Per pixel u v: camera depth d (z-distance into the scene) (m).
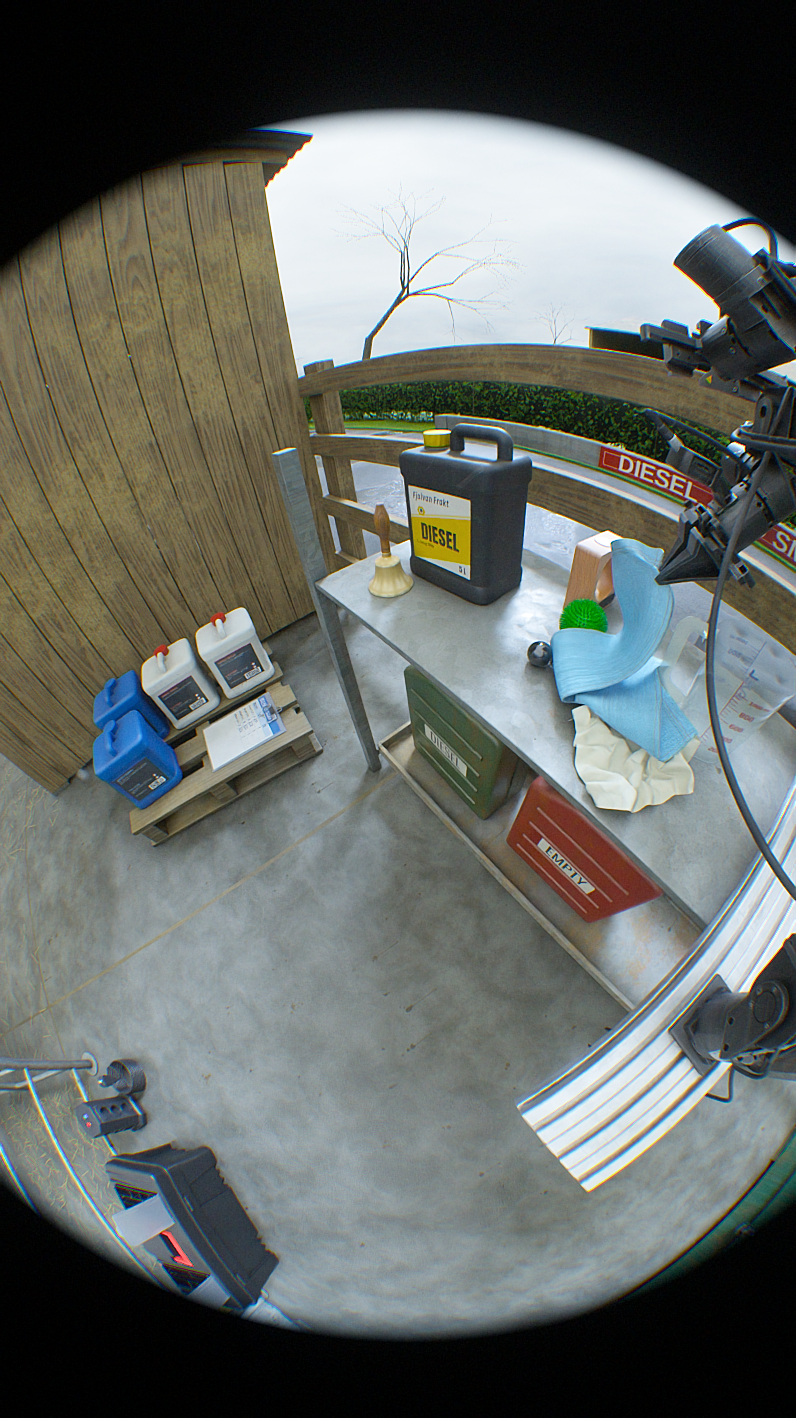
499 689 0.464
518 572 0.577
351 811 1.194
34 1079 0.383
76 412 0.550
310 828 1.166
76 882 1.039
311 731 1.236
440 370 0.572
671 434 0.198
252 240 0.395
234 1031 0.759
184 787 1.130
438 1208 0.381
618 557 0.363
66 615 0.977
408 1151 0.527
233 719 1.290
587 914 0.764
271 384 0.940
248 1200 0.359
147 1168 0.261
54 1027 0.629
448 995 0.824
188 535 1.169
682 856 0.305
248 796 1.256
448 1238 0.291
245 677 1.329
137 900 1.012
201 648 1.162
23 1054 0.484
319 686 1.551
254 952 0.920
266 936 0.952
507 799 1.008
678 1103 0.134
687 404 0.288
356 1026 0.782
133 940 0.917
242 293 0.577
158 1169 0.275
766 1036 0.091
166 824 1.172
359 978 0.870
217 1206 0.279
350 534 1.496
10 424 0.387
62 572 0.874
